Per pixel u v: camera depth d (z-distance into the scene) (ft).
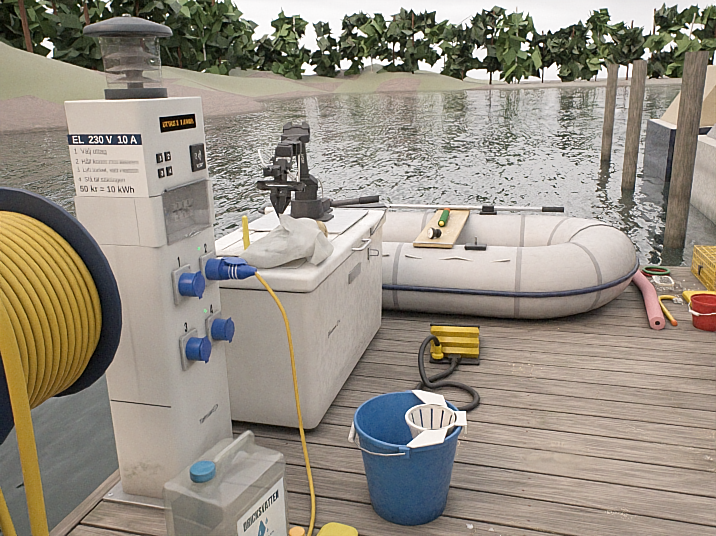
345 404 7.433
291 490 5.909
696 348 8.677
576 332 9.339
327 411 7.291
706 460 6.193
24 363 3.543
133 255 5.138
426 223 12.173
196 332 5.626
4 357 2.547
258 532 4.693
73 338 3.904
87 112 4.890
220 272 5.693
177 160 5.258
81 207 5.145
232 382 6.810
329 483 5.985
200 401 5.825
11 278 3.555
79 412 10.499
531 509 5.551
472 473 6.075
